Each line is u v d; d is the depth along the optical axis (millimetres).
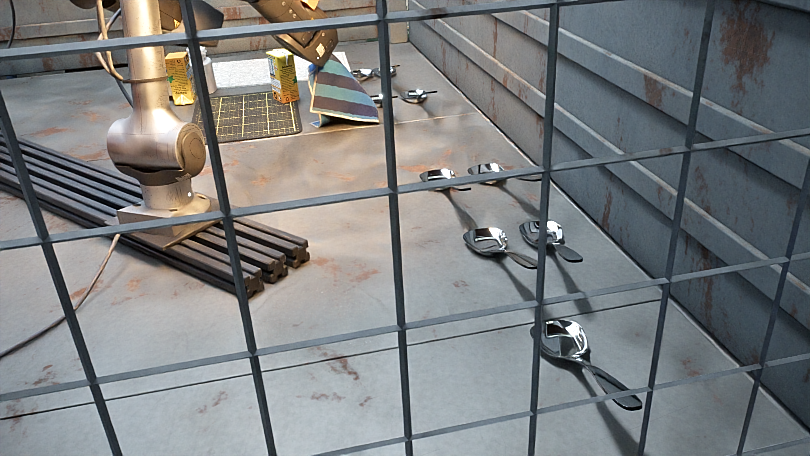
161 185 904
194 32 265
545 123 317
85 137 1365
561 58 975
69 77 1776
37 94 1652
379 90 1545
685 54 691
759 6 581
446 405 652
